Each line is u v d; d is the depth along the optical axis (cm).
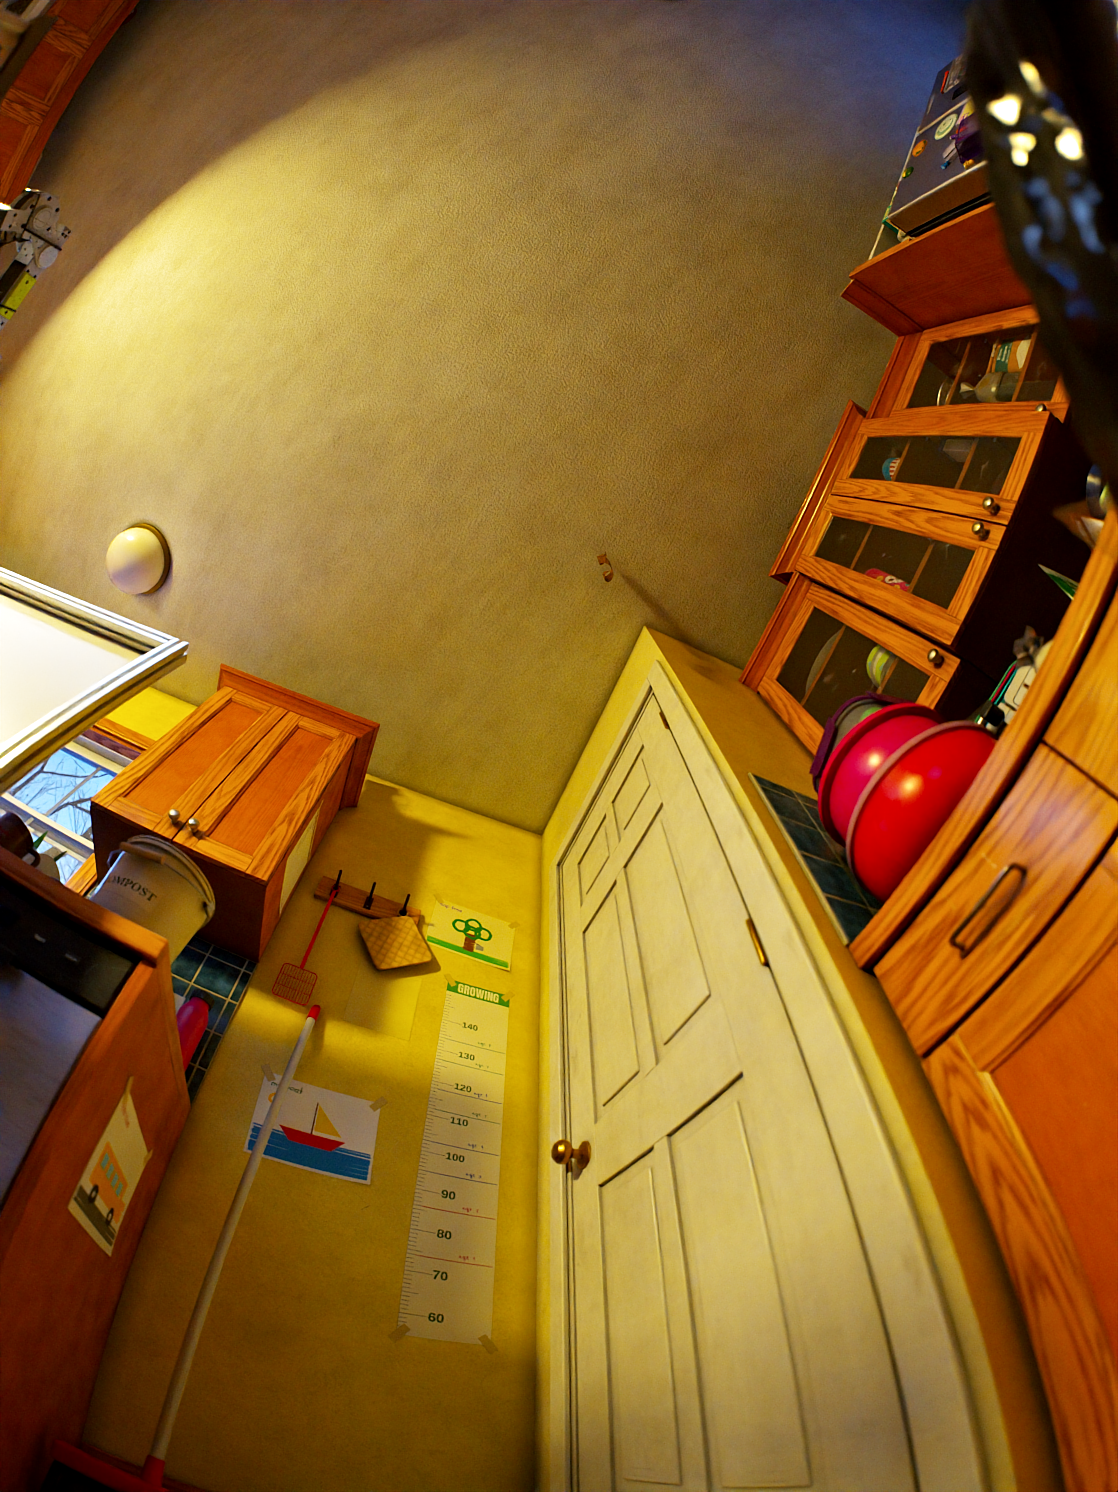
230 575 191.4
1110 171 5.5
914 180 73.3
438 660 207.0
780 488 178.1
